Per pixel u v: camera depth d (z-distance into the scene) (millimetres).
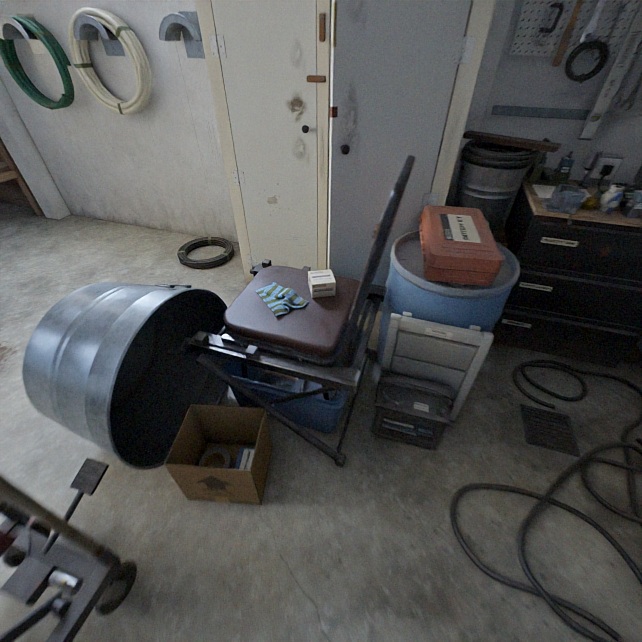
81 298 1072
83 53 1991
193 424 1184
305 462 1274
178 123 2146
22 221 2889
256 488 1066
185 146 2233
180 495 1181
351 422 1406
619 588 987
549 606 956
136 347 1433
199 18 1320
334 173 1247
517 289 1526
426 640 901
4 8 2030
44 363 978
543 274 1429
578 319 1525
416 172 1372
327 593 976
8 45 2107
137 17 1833
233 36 1322
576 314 1513
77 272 2278
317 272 1226
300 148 1516
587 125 1466
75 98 2264
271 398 1292
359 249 1514
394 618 935
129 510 1143
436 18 1051
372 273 796
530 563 1033
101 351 920
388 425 1251
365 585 990
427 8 1026
